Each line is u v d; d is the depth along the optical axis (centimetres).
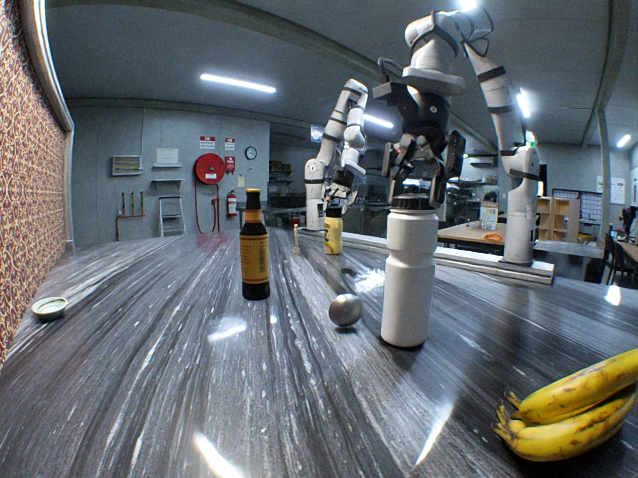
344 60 278.9
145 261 86.3
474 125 563.4
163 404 24.6
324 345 41.1
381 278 74.9
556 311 44.9
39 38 23.4
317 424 24.6
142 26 179.5
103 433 17.2
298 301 58.9
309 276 76.9
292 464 19.1
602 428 9.1
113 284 61.0
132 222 399.2
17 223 36.7
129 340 36.8
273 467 18.6
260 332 44.7
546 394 15.5
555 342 34.0
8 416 9.3
